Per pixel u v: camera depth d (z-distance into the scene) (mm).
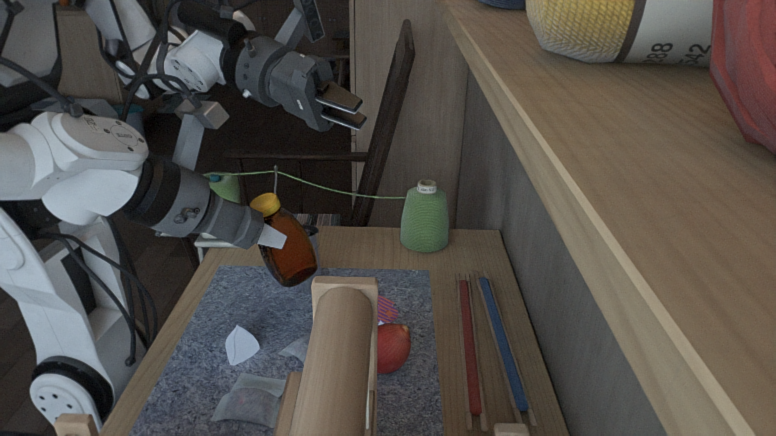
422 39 1793
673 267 112
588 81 256
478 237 1200
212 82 783
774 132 154
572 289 740
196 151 697
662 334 97
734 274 110
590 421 664
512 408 768
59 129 542
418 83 1860
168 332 897
